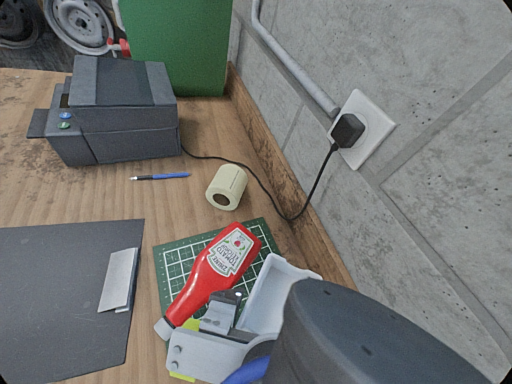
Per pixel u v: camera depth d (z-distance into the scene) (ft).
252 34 1.942
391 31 0.797
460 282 0.696
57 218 1.248
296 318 0.176
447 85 0.662
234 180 1.427
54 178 1.401
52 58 5.836
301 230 1.418
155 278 1.162
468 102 0.625
